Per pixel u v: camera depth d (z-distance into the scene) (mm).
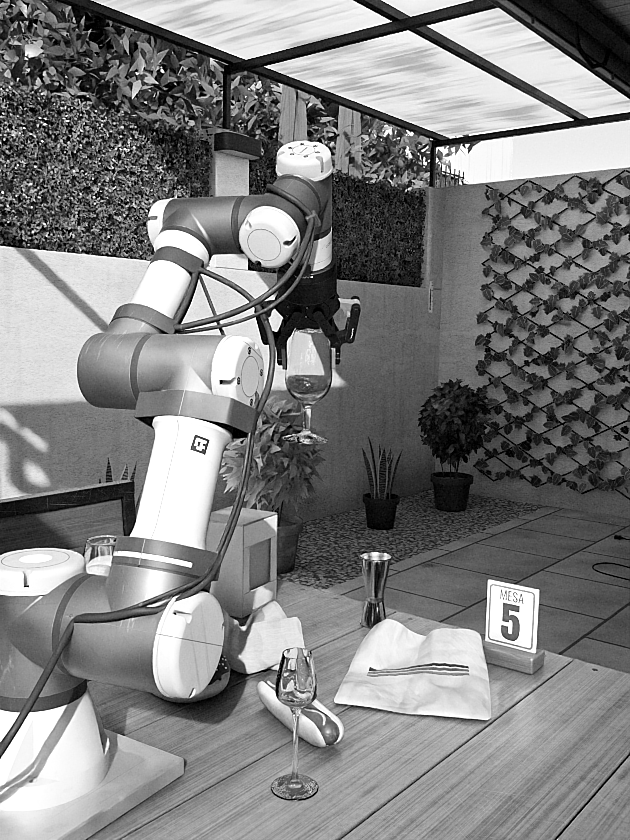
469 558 4276
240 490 739
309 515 5038
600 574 4035
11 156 3367
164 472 728
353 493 5378
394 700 979
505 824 741
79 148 3624
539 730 918
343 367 5179
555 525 5055
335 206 5021
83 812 716
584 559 4300
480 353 5865
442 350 6056
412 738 894
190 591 690
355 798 777
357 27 3823
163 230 896
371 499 4822
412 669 1044
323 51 3888
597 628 3290
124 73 4713
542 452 5626
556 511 5457
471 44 4010
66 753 733
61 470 3641
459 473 5564
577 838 722
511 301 5644
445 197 5949
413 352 5798
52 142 3504
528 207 5529
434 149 5842
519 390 5698
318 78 4587
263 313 846
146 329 814
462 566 4126
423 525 4987
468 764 842
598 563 4210
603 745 887
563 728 924
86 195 3642
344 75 4541
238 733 898
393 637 1102
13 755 719
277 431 3785
